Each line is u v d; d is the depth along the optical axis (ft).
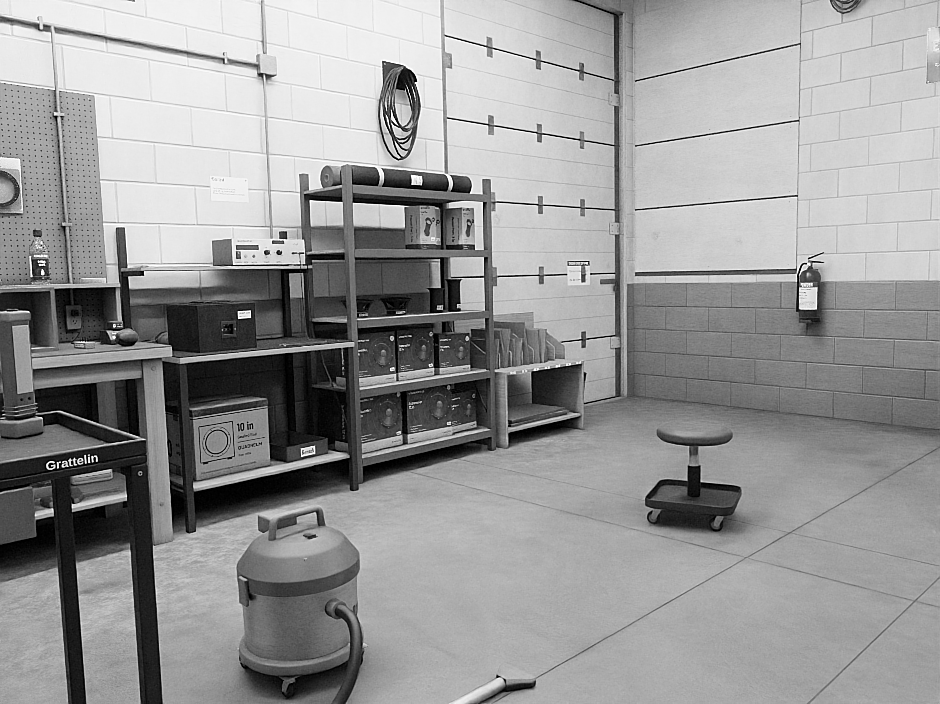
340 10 15.353
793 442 16.629
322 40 15.105
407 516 12.140
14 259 11.550
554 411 18.046
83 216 12.185
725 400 21.133
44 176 11.770
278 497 13.354
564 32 20.469
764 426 18.364
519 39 19.291
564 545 10.697
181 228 13.362
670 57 21.377
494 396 16.425
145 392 10.837
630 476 14.192
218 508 12.793
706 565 9.860
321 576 6.921
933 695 6.778
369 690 7.071
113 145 12.512
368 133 15.983
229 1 13.743
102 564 10.377
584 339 21.704
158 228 13.088
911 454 15.349
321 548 7.082
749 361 20.551
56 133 11.853
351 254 13.685
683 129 21.282
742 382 20.741
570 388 18.592
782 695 6.833
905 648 7.617
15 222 11.533
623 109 22.112
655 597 8.934
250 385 14.432
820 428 17.995
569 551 10.463
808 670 7.245
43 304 10.635
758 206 19.969
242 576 7.021
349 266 13.671
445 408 15.805
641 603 8.782
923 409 17.687
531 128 19.775
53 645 8.090
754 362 20.455
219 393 14.013
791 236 19.432
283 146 14.641
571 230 21.119
